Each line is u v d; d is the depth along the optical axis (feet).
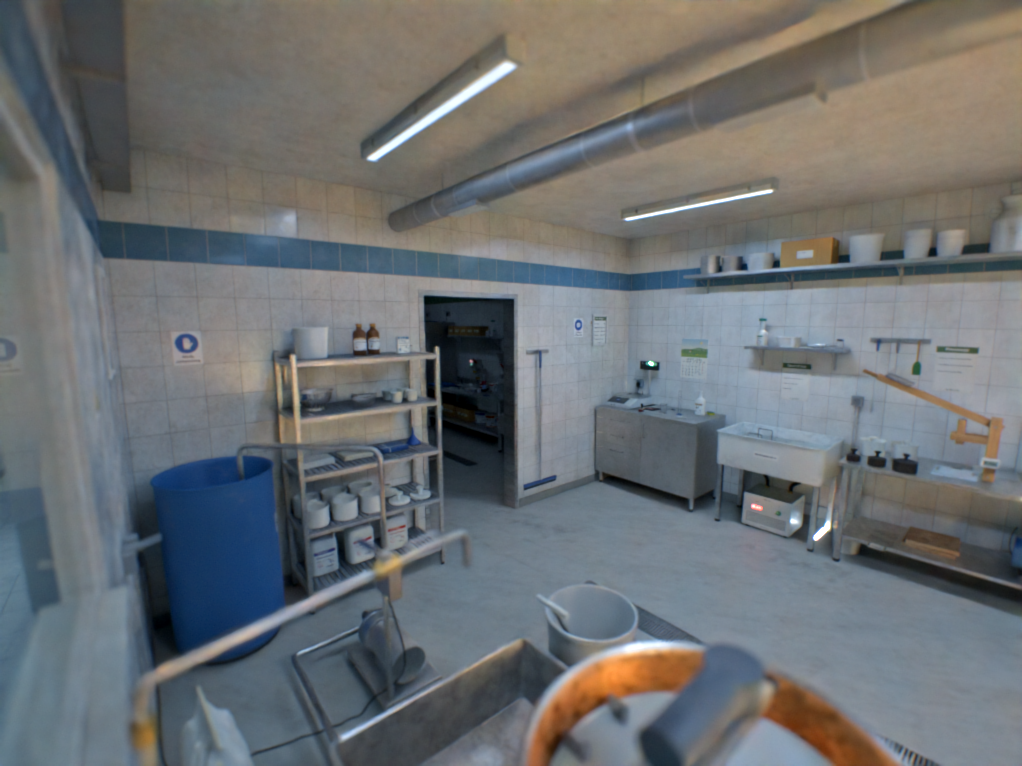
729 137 7.595
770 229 13.441
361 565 10.305
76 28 3.362
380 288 11.055
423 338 11.931
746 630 8.733
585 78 5.766
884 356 11.592
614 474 16.398
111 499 4.828
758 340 13.621
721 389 15.074
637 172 9.476
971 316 10.214
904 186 10.081
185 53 5.039
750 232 13.892
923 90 5.824
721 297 14.789
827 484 12.881
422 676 7.276
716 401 15.244
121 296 7.904
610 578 10.650
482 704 6.410
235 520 7.635
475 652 8.234
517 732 6.305
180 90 5.862
